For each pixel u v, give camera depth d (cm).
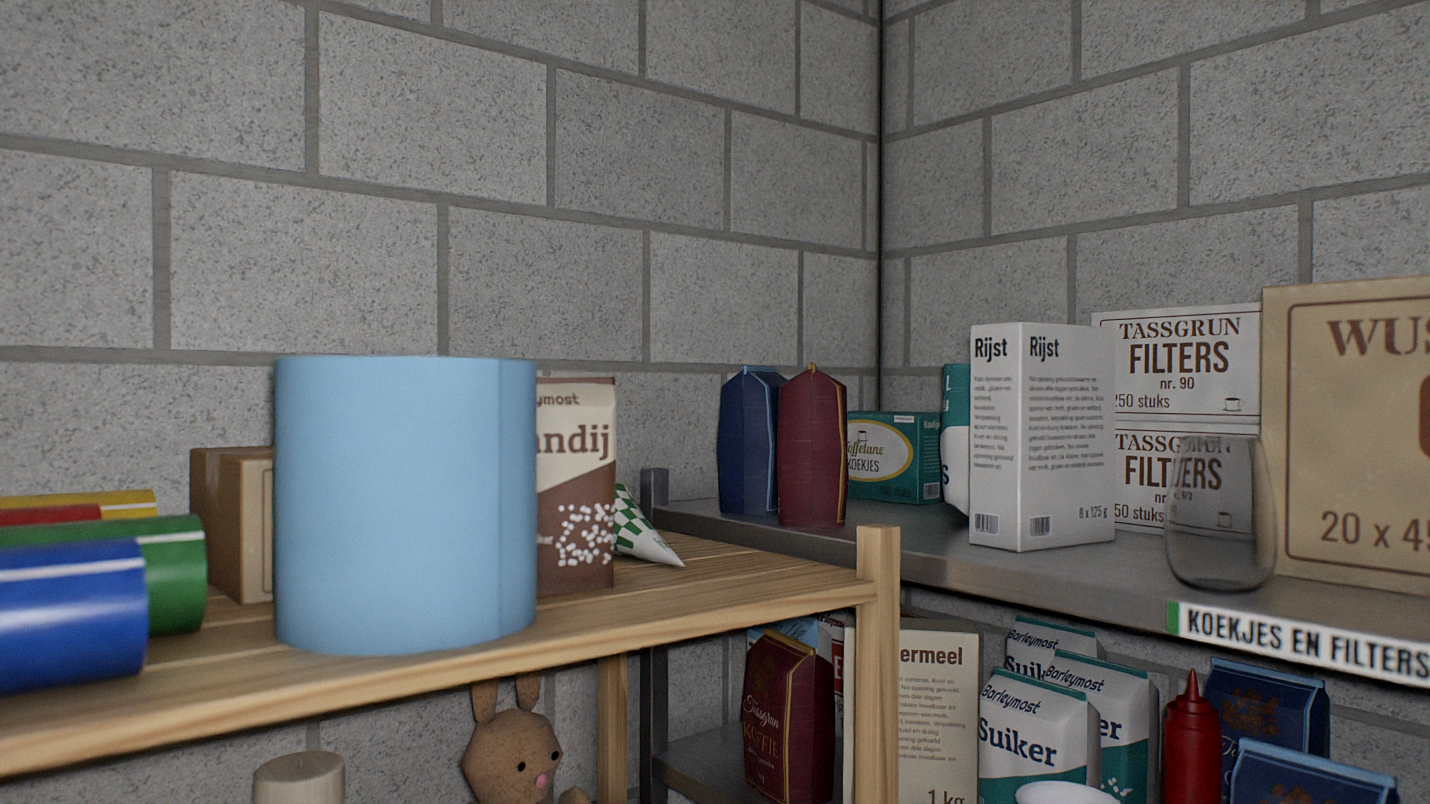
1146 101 126.0
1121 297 128.9
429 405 63.7
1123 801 102.4
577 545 82.6
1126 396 106.4
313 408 63.7
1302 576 79.5
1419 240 102.3
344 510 63.0
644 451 133.2
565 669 126.0
